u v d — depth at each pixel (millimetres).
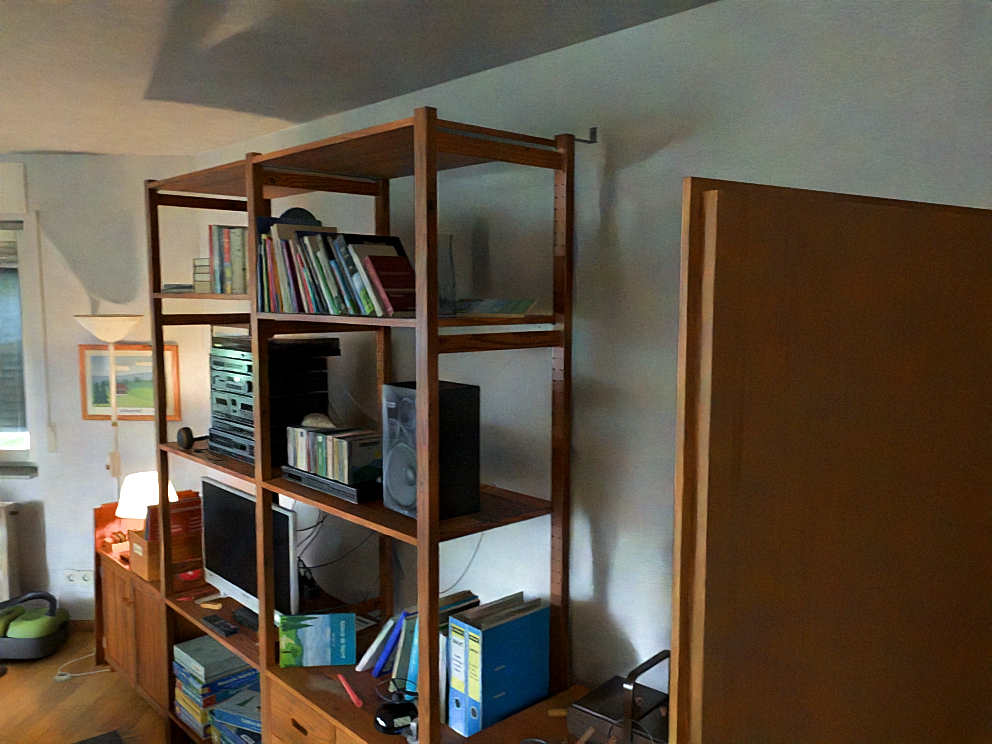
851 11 1724
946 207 1362
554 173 2192
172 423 4333
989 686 1544
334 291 2195
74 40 2282
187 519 3555
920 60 1633
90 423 4353
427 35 2207
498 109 2524
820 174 1794
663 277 2115
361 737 2226
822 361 1164
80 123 3417
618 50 2173
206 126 3452
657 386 2153
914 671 1384
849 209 1167
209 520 3231
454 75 2613
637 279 2177
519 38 2230
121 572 3710
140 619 3575
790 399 1130
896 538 1317
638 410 2205
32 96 2950
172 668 3300
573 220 2194
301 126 3396
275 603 2859
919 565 1364
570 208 2183
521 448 2553
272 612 2630
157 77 2665
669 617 2177
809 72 1798
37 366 4333
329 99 2948
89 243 4252
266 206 3411
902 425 1298
